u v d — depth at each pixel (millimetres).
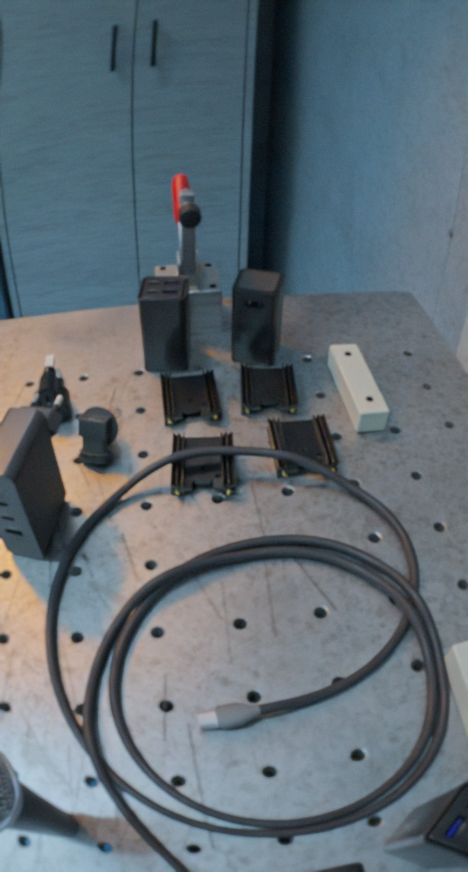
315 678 321
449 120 640
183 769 275
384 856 227
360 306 610
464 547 391
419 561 383
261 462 445
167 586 359
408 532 401
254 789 268
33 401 386
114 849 227
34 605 347
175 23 1011
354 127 982
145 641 335
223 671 324
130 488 411
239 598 361
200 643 336
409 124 759
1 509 338
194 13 996
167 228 1420
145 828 237
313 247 1378
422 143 735
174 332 489
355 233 1078
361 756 291
